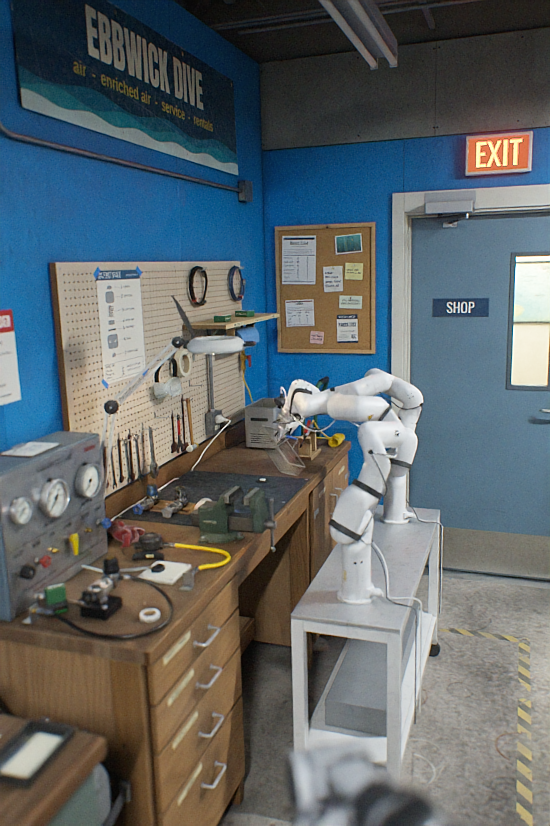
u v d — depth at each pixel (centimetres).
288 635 322.7
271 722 285.4
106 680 177.8
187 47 309.6
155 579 207.4
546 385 383.6
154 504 269.8
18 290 211.9
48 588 188.8
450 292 389.3
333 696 247.8
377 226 387.8
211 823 213.2
